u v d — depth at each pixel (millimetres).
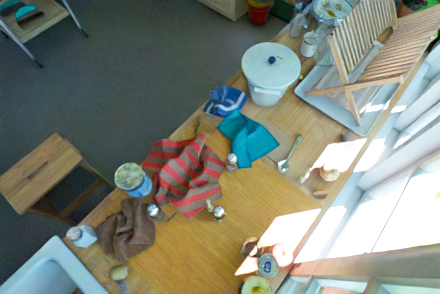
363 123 1027
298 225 855
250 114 1043
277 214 870
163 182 881
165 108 2045
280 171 921
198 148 921
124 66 2227
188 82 2157
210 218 863
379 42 1226
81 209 1699
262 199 892
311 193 906
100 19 2479
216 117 1036
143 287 776
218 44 2347
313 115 1045
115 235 808
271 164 952
